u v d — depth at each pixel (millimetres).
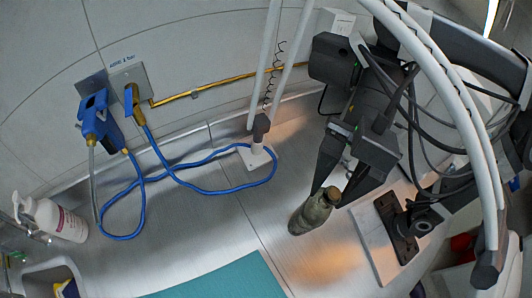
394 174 455
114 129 242
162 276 286
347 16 290
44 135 189
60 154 239
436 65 61
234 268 311
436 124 317
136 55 221
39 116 163
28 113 141
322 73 230
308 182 427
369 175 192
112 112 266
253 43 313
